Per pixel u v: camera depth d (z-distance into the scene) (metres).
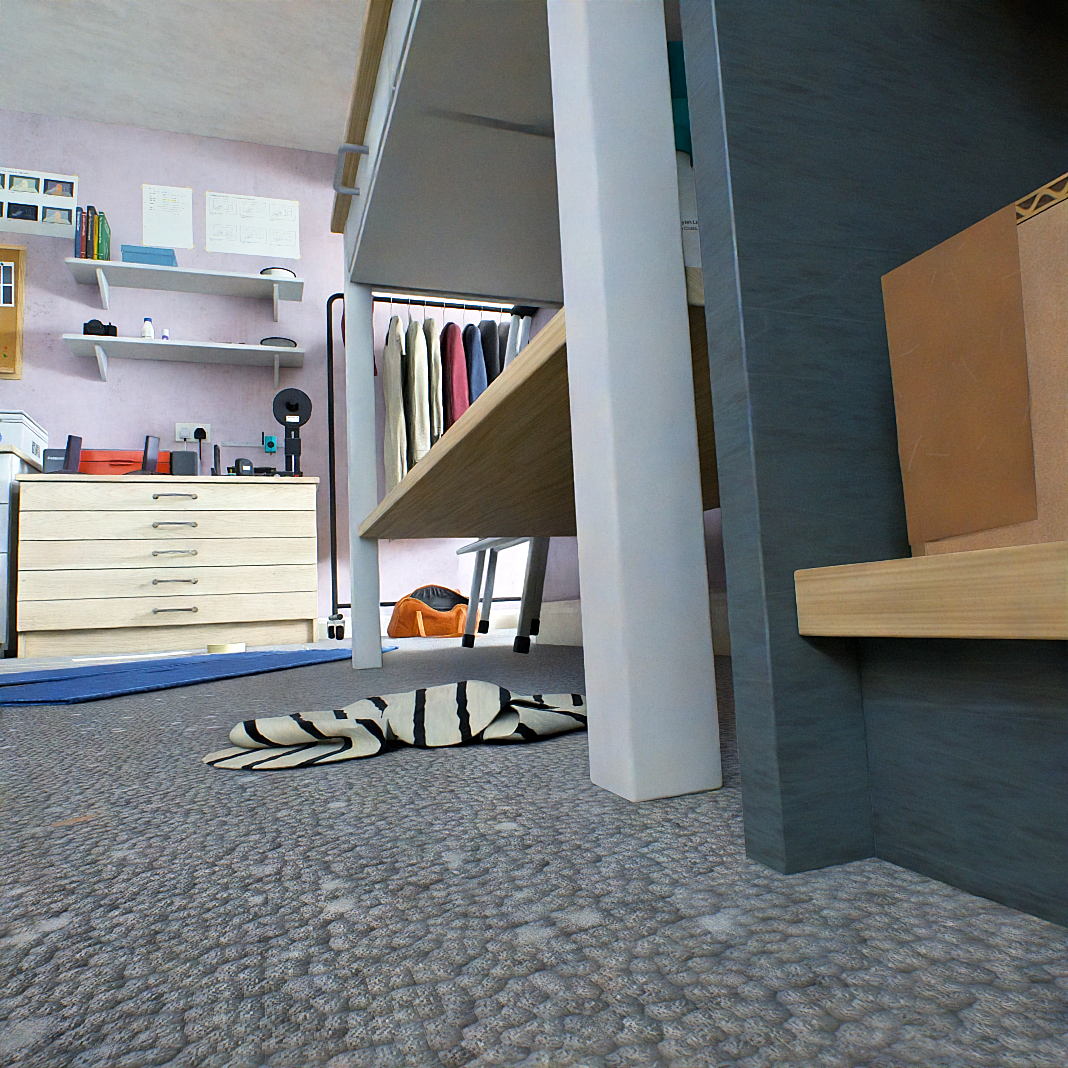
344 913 0.186
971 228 0.172
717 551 1.095
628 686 0.283
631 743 0.281
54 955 0.167
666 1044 0.123
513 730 0.423
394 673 1.019
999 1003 0.129
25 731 0.570
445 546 3.725
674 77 0.457
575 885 0.198
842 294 0.225
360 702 0.514
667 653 0.290
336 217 1.207
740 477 0.213
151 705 0.731
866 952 0.151
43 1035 0.133
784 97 0.227
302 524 2.829
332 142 3.671
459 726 0.428
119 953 0.167
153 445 2.797
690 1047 0.122
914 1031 0.122
